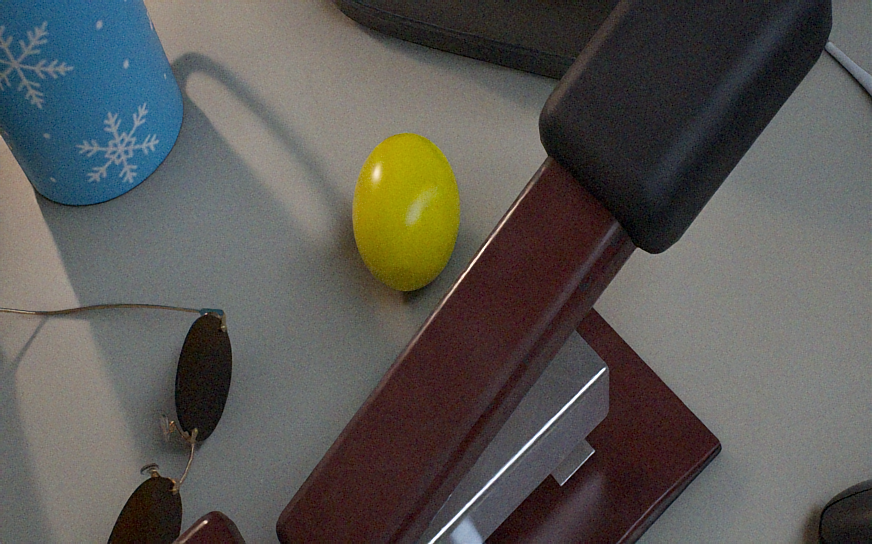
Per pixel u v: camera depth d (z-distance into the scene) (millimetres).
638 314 443
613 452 397
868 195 458
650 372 421
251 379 458
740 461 400
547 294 307
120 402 463
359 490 314
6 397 475
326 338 463
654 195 294
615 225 306
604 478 392
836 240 448
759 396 414
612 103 308
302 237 498
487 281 318
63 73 475
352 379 449
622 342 431
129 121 511
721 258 452
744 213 463
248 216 512
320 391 449
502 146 509
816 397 410
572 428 371
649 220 296
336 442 325
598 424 405
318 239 496
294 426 441
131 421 457
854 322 425
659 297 446
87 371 476
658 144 296
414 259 434
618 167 300
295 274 487
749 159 479
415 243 432
